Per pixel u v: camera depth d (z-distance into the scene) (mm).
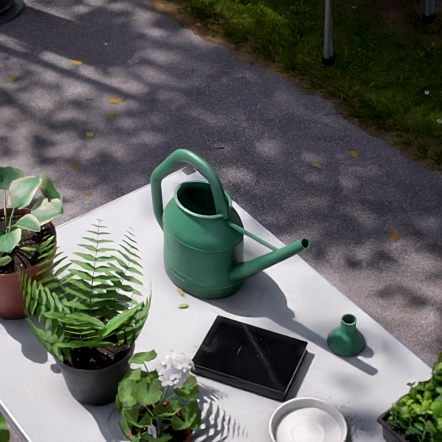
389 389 1832
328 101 3748
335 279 3039
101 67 3920
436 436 1635
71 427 1765
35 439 1744
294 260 2091
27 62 3950
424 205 3300
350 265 3085
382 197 3330
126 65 3930
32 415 1784
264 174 3419
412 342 2846
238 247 1946
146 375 1666
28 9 4270
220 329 1911
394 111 3702
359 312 1979
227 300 2004
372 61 3960
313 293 2019
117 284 1758
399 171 3435
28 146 3535
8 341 1917
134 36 4096
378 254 3123
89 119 3657
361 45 4050
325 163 3466
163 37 4089
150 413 1698
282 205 3298
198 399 1815
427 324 2899
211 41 4065
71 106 3720
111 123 3638
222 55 3986
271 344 1883
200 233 1912
